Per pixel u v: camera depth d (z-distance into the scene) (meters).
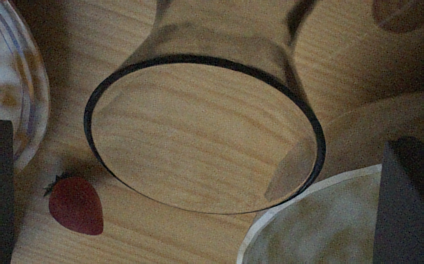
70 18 0.324
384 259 0.073
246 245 0.304
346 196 0.358
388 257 0.072
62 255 0.452
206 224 0.411
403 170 0.068
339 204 0.359
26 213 0.427
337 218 0.363
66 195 0.379
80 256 0.450
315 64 0.324
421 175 0.066
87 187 0.384
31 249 0.453
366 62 0.319
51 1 0.319
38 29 0.331
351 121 0.292
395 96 0.297
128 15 0.319
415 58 0.314
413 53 0.312
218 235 0.417
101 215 0.387
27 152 0.362
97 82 0.348
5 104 0.343
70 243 0.442
